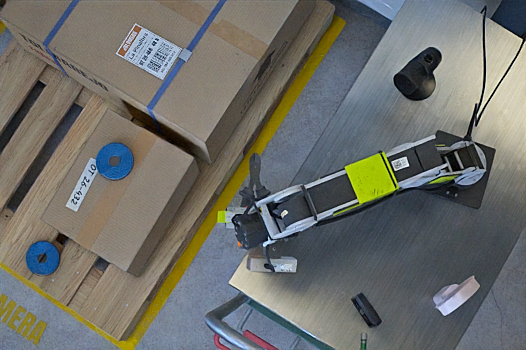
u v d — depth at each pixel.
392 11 2.748
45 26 2.463
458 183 1.925
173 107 2.415
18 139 2.713
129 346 2.735
